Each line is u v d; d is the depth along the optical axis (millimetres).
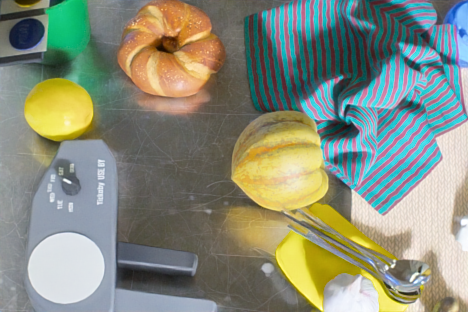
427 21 1144
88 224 982
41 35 703
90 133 1074
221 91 1103
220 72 1113
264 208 1044
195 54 1080
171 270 984
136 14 1143
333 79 1078
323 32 1139
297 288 1002
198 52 1081
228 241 1026
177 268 980
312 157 973
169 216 1036
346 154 1062
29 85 1097
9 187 1042
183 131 1079
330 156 1066
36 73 1104
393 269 995
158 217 1035
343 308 952
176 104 1093
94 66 1110
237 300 999
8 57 702
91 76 1105
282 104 1084
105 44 1124
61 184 1000
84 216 986
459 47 1123
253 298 1000
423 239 1031
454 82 1109
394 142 1072
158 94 1087
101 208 990
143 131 1077
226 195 1048
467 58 1128
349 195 1054
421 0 1156
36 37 703
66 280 955
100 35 1129
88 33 1112
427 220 1040
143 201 1042
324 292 970
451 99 1089
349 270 1008
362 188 1052
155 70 1075
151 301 956
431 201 1050
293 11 1142
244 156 992
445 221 1040
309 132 982
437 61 1112
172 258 982
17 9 719
